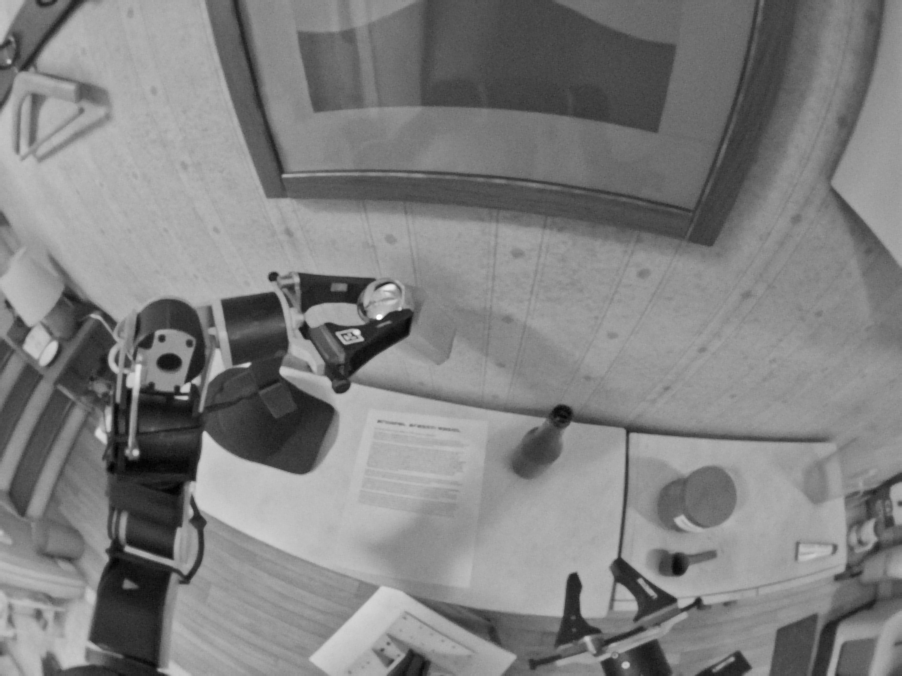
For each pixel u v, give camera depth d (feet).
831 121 0.426
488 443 1.859
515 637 2.745
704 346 1.232
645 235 0.931
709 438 1.894
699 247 0.899
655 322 1.204
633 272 1.053
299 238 1.280
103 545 2.985
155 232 1.445
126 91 0.766
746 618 2.238
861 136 0.370
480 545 1.492
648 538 1.463
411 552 1.477
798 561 1.092
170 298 0.702
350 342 0.805
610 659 0.573
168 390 0.663
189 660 2.120
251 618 2.779
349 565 1.423
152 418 0.647
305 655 2.529
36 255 2.329
